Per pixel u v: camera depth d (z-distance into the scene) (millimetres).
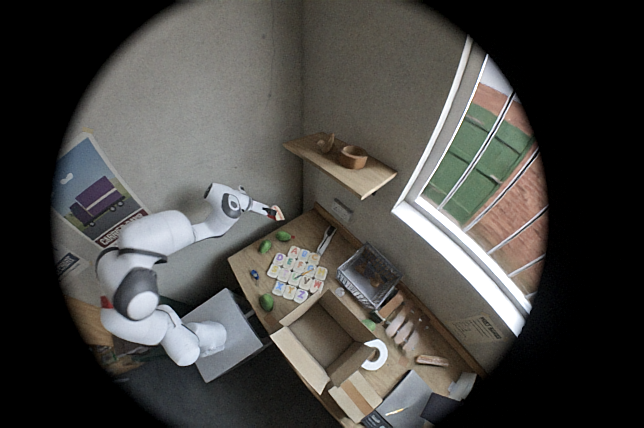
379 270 822
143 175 478
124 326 184
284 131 794
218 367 534
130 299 173
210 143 601
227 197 526
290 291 815
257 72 501
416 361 504
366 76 402
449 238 527
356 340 610
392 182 562
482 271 409
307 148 616
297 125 814
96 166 312
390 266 737
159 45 233
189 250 898
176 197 646
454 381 380
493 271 371
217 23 281
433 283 565
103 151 309
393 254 735
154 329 263
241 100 554
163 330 294
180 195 655
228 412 789
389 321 672
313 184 1076
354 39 335
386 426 307
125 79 234
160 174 530
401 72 309
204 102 470
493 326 303
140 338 218
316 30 397
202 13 228
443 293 526
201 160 624
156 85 318
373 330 624
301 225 1106
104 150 311
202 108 482
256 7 290
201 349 523
